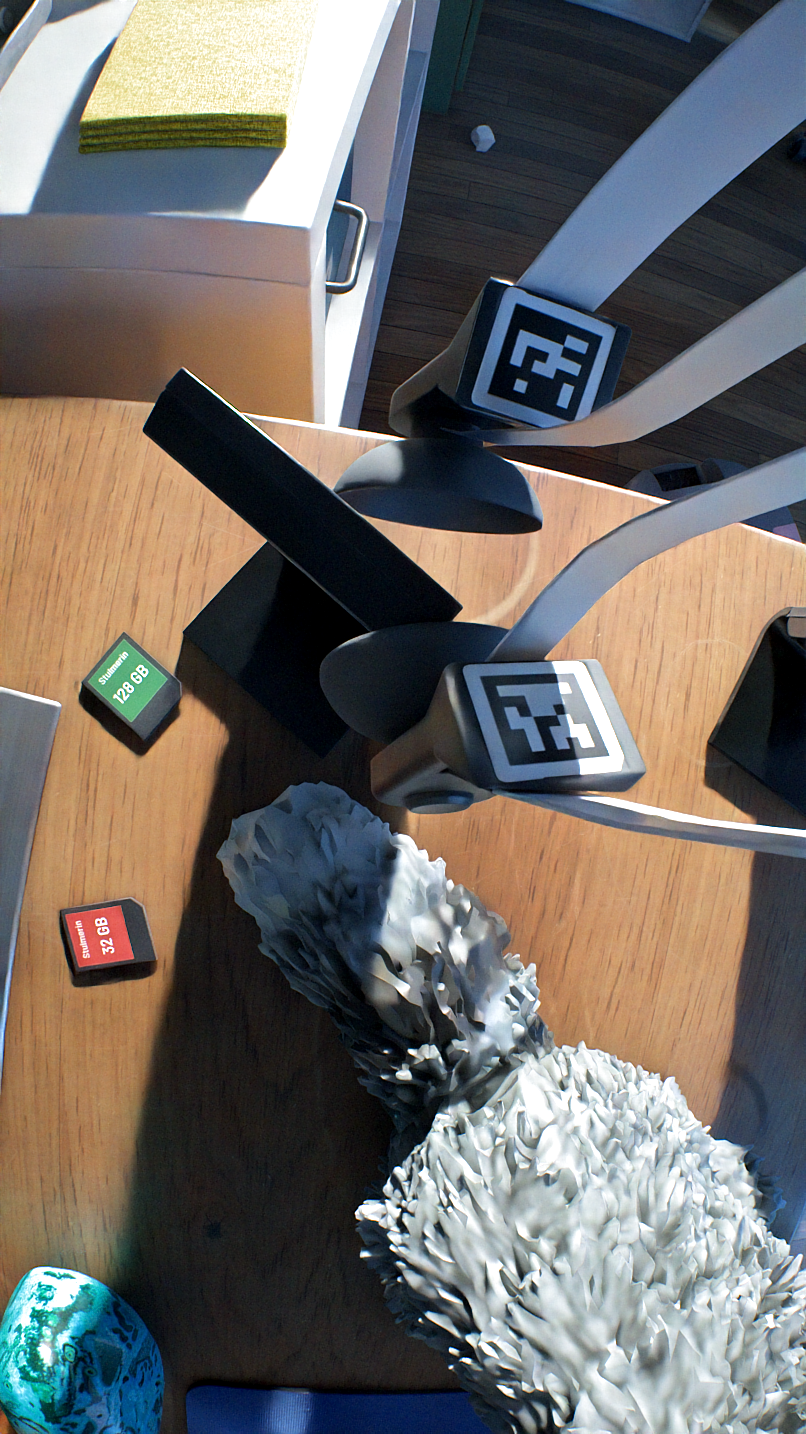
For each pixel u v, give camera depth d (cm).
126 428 22.1
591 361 8.6
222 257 22.4
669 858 24.2
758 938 24.7
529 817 23.6
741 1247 14.1
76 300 25.4
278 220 20.4
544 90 104.5
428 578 10.6
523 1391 12.4
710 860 24.5
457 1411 22.4
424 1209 16.1
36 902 21.5
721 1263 13.6
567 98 105.1
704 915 24.4
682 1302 12.8
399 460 10.3
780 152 111.7
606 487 24.3
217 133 19.5
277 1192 22.2
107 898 21.8
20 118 19.2
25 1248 20.8
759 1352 11.5
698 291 106.6
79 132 18.5
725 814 24.6
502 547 23.7
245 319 26.8
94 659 21.9
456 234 101.0
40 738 21.1
